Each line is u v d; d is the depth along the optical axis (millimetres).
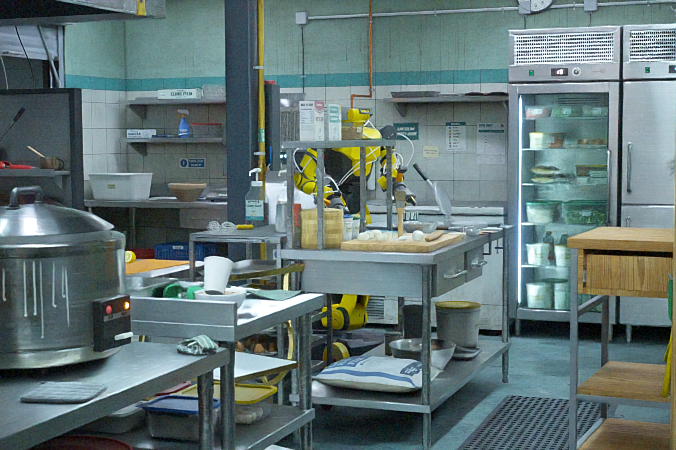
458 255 4897
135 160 9085
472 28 7998
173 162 8960
